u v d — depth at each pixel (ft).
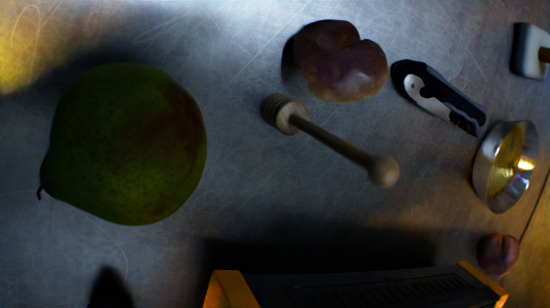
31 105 0.575
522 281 1.368
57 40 0.560
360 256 0.997
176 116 0.480
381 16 0.779
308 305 0.713
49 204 0.642
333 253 0.952
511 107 1.075
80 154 0.420
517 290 1.379
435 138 0.963
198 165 0.521
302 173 0.833
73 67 0.587
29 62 0.551
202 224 0.782
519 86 1.064
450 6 0.845
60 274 0.692
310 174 0.842
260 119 0.754
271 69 0.728
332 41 0.661
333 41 0.661
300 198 0.853
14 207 0.614
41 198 0.632
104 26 0.585
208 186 0.759
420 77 0.820
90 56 0.593
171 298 0.814
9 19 0.510
